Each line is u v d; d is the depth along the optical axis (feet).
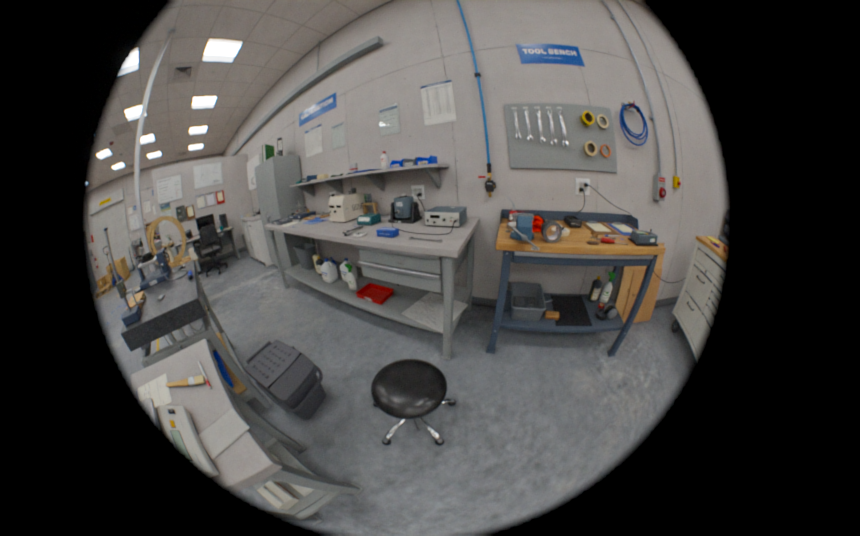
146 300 0.989
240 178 12.464
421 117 5.362
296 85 7.846
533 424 1.701
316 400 2.575
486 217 5.172
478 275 5.656
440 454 1.619
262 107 10.179
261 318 5.326
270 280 8.232
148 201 8.965
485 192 5.031
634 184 2.711
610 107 2.595
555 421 1.528
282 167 7.810
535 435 1.444
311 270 7.640
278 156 7.549
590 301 3.456
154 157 7.811
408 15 4.421
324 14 4.520
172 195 7.058
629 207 2.925
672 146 1.426
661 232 2.237
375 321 5.594
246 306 5.876
